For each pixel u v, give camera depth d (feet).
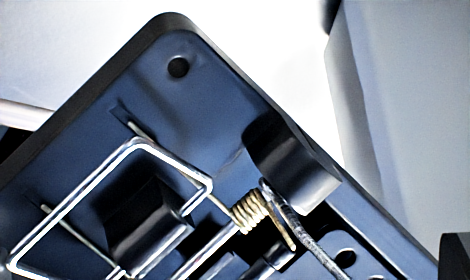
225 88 0.565
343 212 0.618
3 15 1.034
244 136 0.580
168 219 0.549
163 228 0.550
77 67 1.116
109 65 0.568
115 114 0.560
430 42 0.956
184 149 0.576
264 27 1.094
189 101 0.564
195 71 0.557
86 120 0.556
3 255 0.508
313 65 1.158
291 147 0.559
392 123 0.902
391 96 0.916
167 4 1.047
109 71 0.562
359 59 0.979
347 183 0.610
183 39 0.548
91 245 0.583
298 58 1.145
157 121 0.565
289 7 1.071
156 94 0.558
